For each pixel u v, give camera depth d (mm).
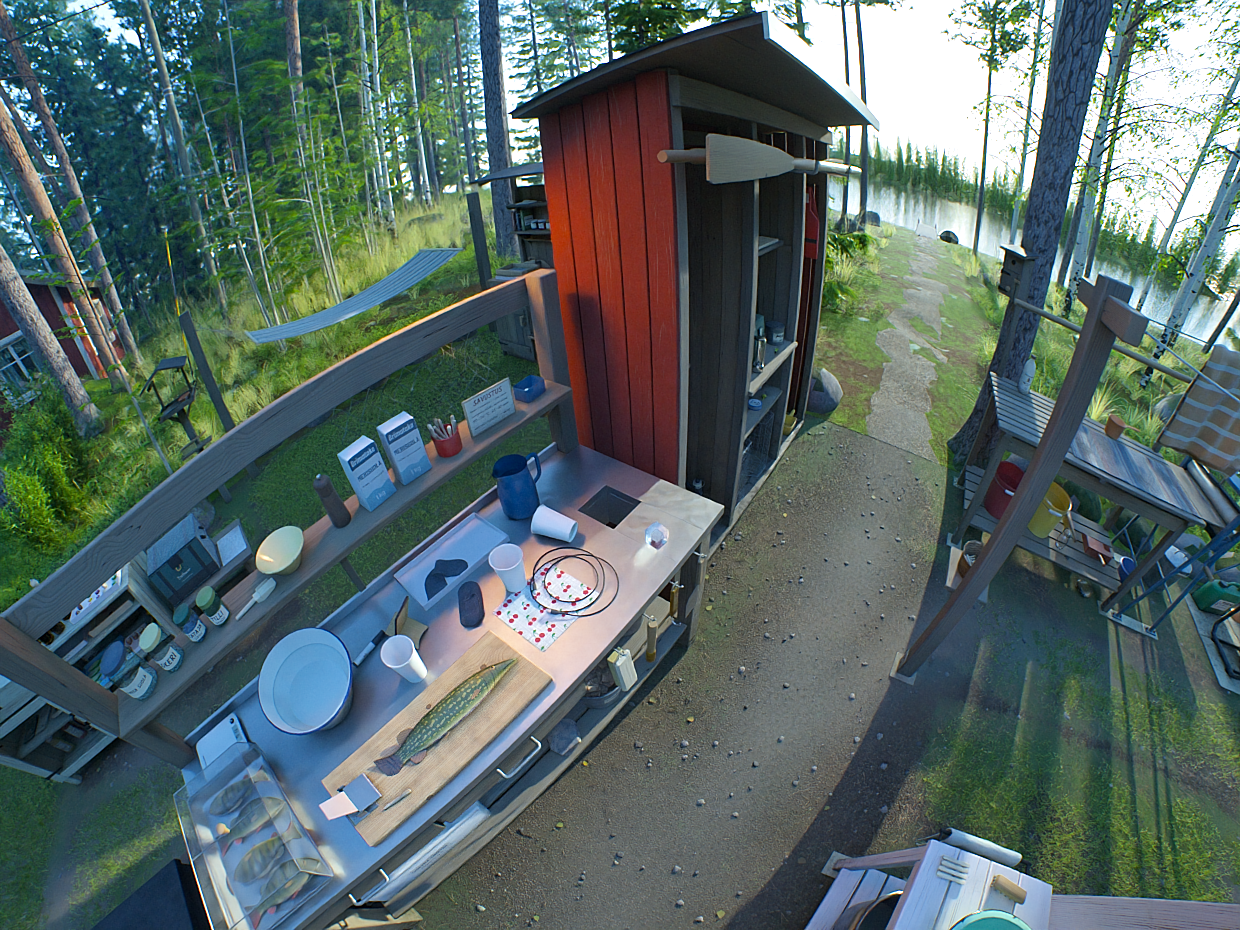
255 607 778
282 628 1976
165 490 616
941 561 2008
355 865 545
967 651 1547
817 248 2274
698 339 1876
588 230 1217
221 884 404
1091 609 1418
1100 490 1248
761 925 845
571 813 1313
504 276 3905
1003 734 1146
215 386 2607
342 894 493
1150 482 1076
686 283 1185
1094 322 563
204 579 1692
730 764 1422
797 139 1593
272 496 2925
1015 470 1908
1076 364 655
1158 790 615
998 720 1209
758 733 1511
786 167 1058
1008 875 421
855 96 1132
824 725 1477
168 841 840
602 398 1579
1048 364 3556
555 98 930
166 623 1423
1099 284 531
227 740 709
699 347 1896
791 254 1996
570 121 1019
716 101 941
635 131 938
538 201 3574
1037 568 1773
